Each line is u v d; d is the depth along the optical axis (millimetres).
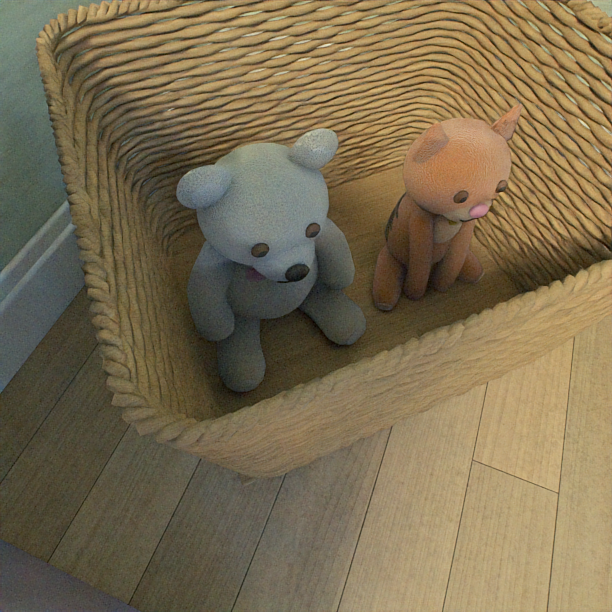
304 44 430
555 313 263
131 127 422
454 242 455
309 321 499
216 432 179
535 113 424
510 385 473
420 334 493
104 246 252
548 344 396
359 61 467
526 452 438
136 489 416
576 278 221
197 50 394
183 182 279
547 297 214
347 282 440
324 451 388
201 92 425
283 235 308
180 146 459
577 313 295
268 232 303
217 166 283
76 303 515
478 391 469
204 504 410
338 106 504
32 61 385
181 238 555
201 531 399
